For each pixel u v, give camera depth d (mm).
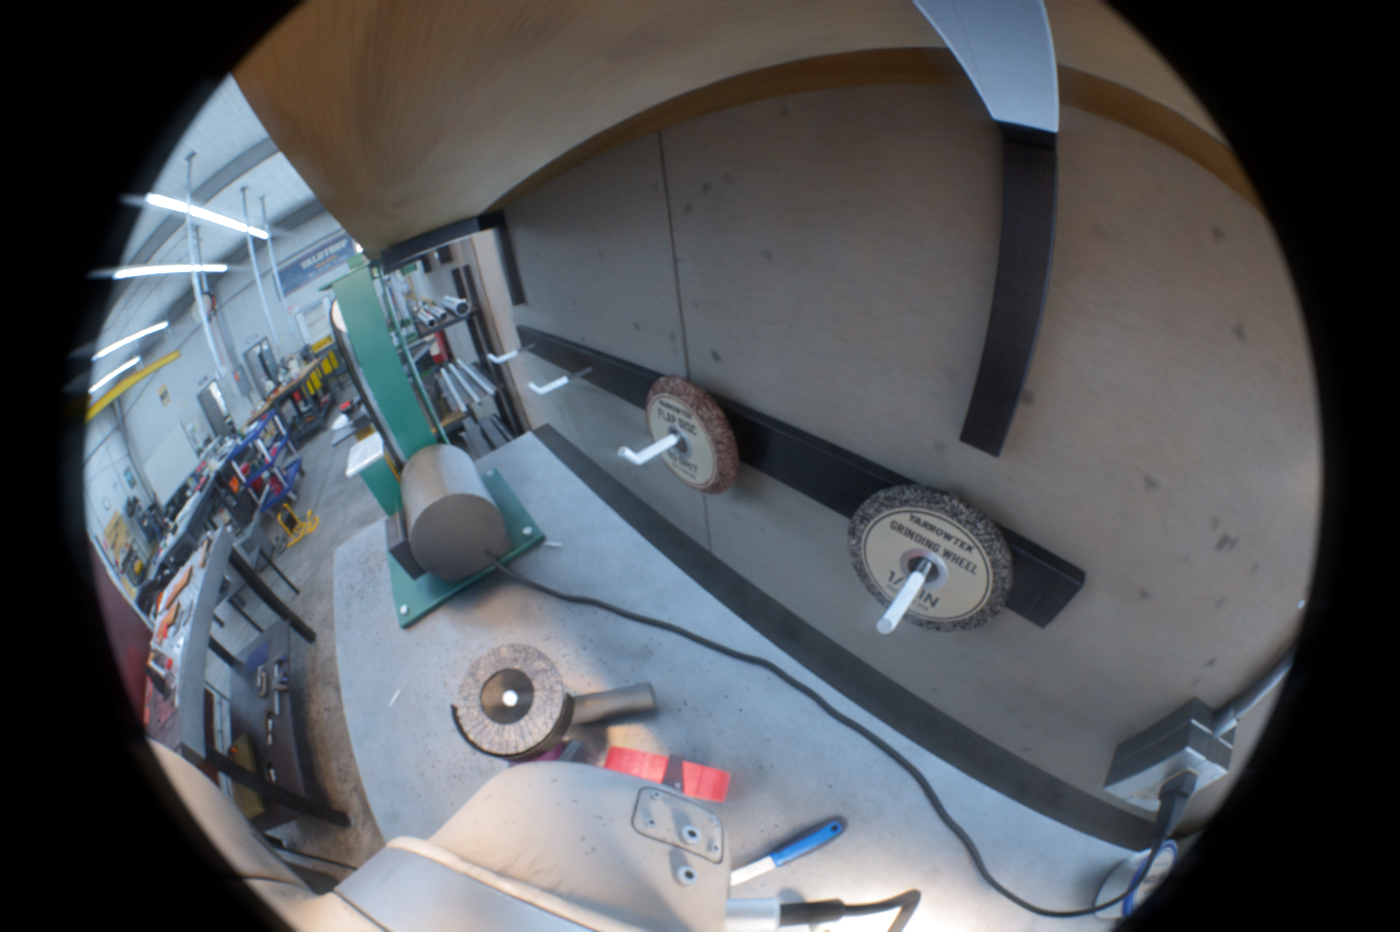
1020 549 166
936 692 289
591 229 339
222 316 3130
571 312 468
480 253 680
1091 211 72
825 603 364
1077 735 158
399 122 69
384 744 273
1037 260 97
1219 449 53
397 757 264
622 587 474
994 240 117
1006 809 181
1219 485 55
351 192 109
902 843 194
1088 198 69
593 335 452
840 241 178
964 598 186
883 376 204
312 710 883
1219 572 55
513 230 487
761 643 396
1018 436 154
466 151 143
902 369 192
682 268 280
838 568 322
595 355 448
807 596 383
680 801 70
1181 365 64
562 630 426
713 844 58
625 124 182
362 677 343
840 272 189
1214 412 52
